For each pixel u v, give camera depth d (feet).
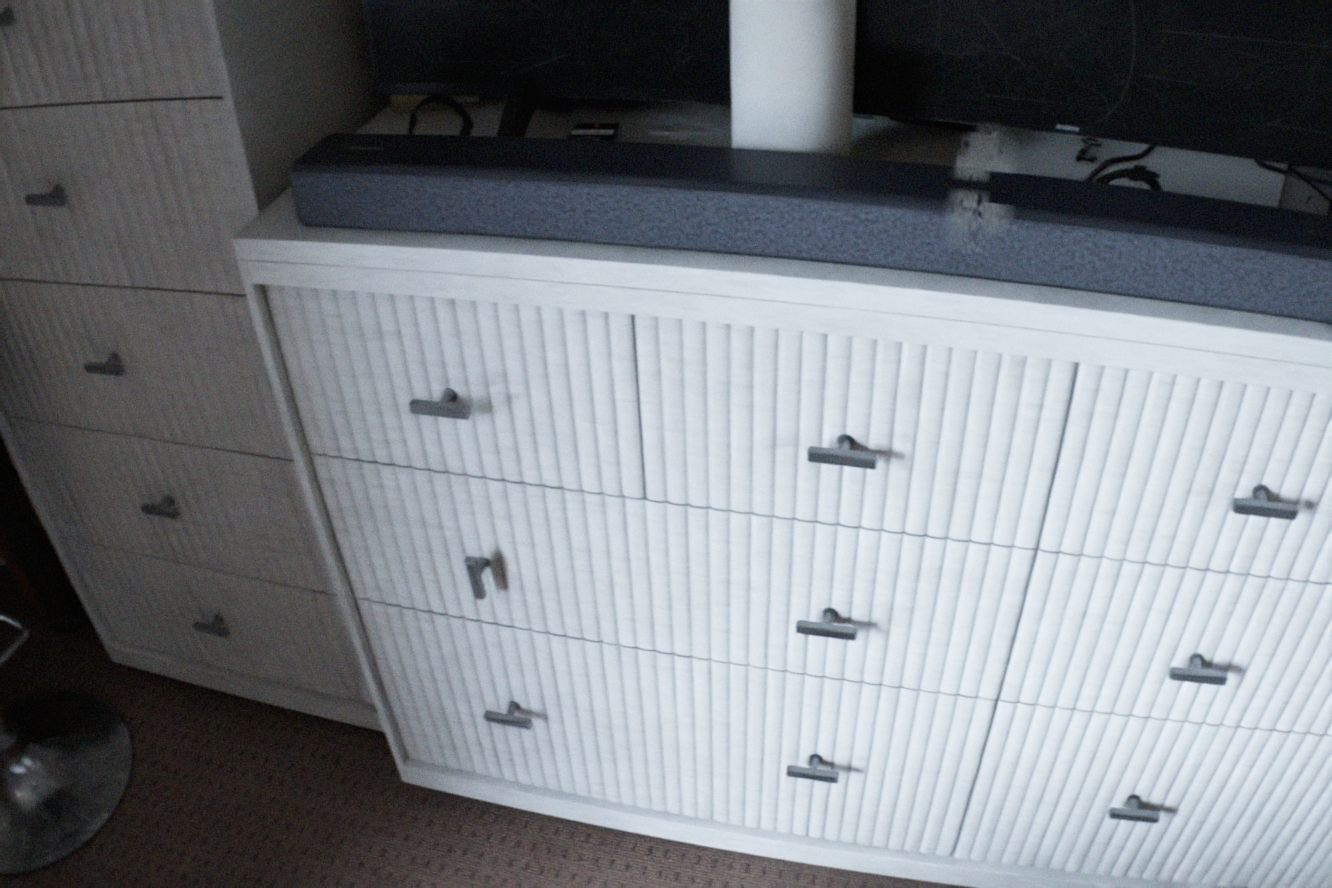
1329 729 3.544
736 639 3.971
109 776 5.334
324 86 3.882
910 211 2.808
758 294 3.026
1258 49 2.900
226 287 3.908
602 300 3.167
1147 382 2.919
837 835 4.608
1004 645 3.665
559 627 4.179
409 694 4.741
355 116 4.141
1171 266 2.691
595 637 4.162
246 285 3.469
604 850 5.055
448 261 3.215
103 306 4.135
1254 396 2.846
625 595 3.973
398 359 3.556
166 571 5.149
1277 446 2.923
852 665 3.908
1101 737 3.838
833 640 3.852
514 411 3.570
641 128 3.880
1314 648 3.330
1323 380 2.708
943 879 4.569
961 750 4.062
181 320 4.079
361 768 5.471
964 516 3.369
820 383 3.207
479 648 4.392
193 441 4.488
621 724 4.468
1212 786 3.865
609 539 3.828
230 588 5.077
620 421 3.484
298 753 5.550
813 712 4.122
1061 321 2.832
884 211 2.825
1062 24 3.039
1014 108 3.243
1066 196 2.806
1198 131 3.112
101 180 3.738
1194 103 3.063
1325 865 4.016
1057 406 3.043
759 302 3.041
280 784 5.387
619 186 2.984
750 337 3.173
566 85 3.582
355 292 3.435
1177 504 3.134
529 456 3.672
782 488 3.484
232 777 5.419
